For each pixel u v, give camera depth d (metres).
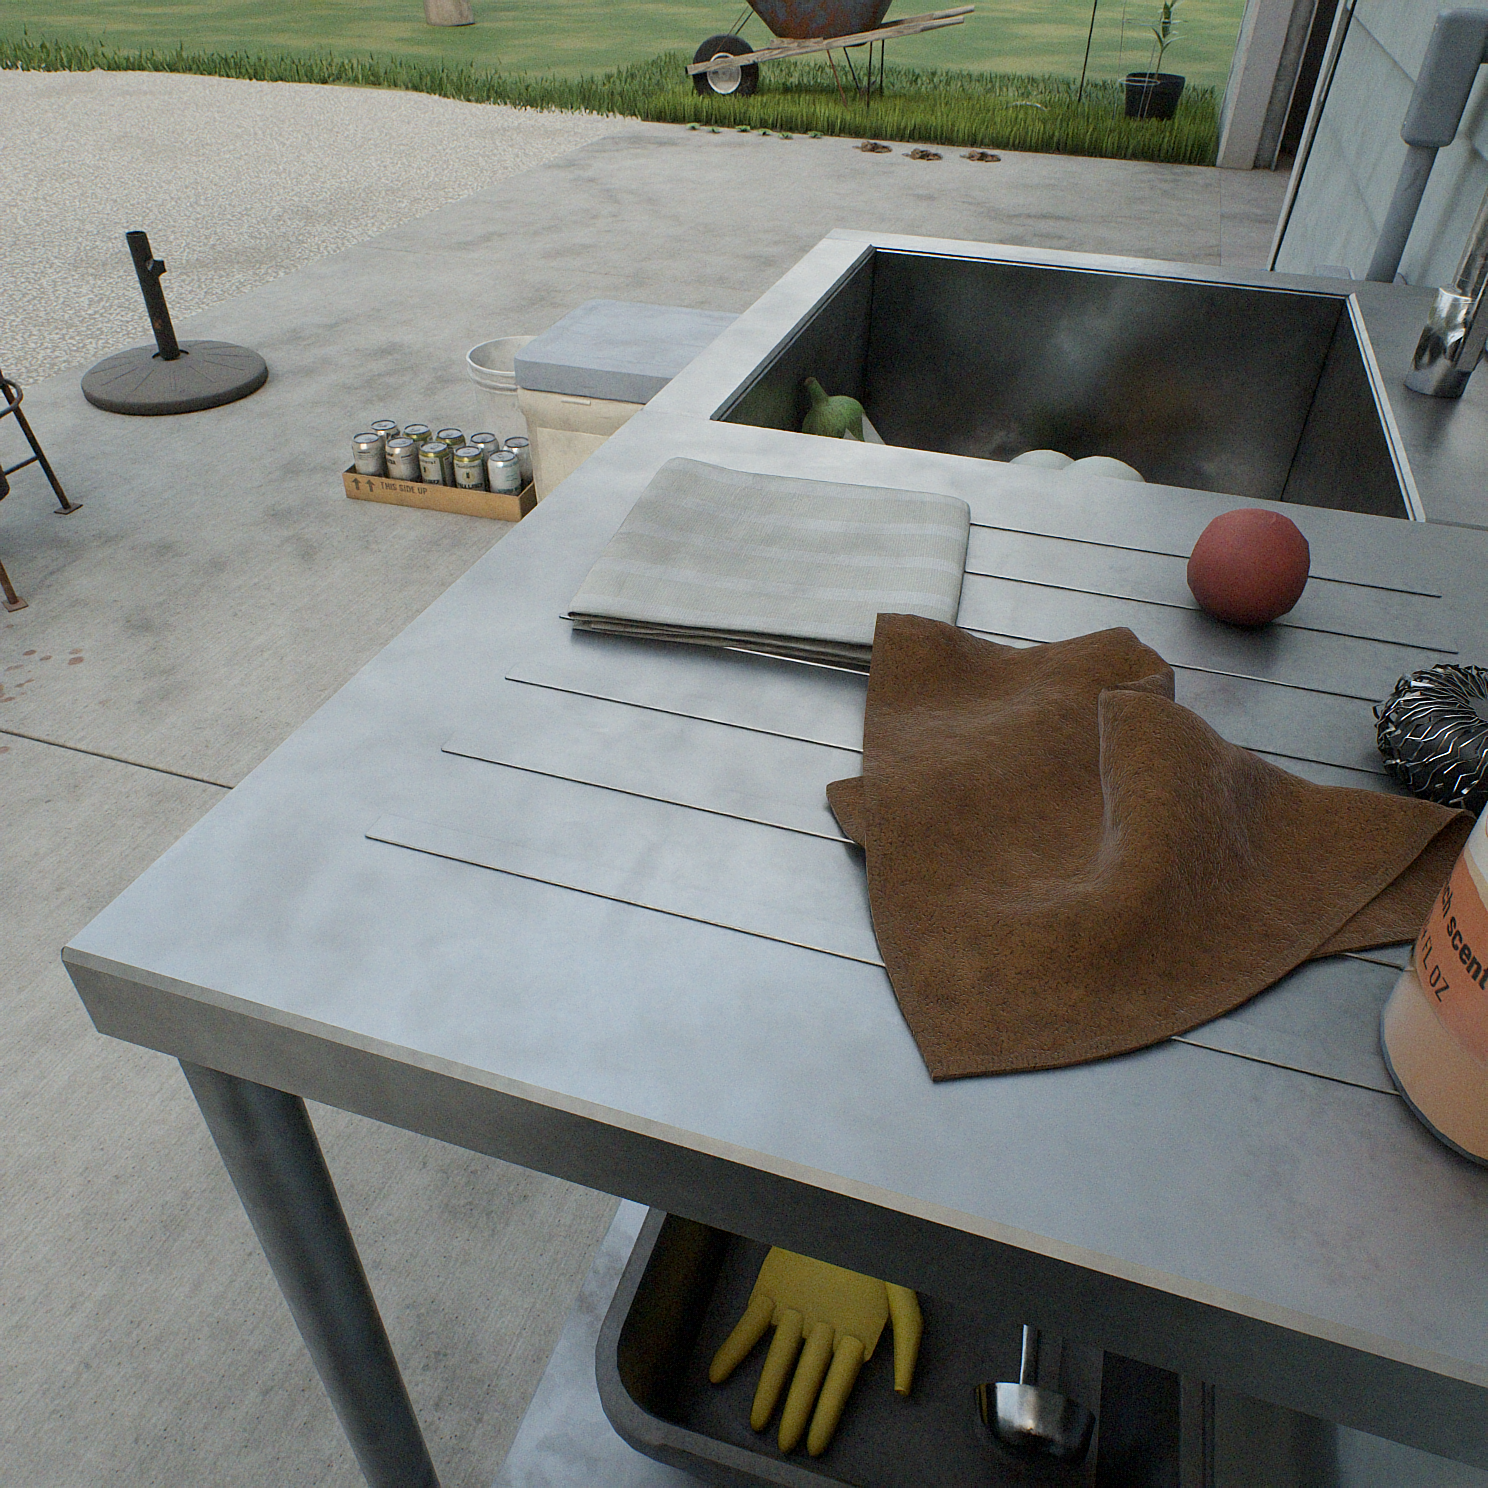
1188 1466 0.696
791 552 0.537
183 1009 0.341
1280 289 0.928
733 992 0.337
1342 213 1.762
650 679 0.465
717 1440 0.703
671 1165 0.307
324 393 3.061
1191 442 1.016
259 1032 0.335
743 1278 0.923
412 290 3.792
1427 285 1.148
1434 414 0.708
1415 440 0.675
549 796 0.406
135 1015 0.353
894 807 0.382
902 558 0.528
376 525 2.468
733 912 0.361
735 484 0.588
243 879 0.371
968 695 0.452
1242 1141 0.301
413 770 0.416
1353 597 0.527
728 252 4.225
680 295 3.801
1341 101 1.991
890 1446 0.826
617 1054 0.319
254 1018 0.331
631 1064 0.317
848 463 0.635
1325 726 0.448
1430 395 0.733
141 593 2.227
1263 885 0.369
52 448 2.753
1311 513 0.596
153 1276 1.165
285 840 0.386
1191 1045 0.325
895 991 0.337
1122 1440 0.795
